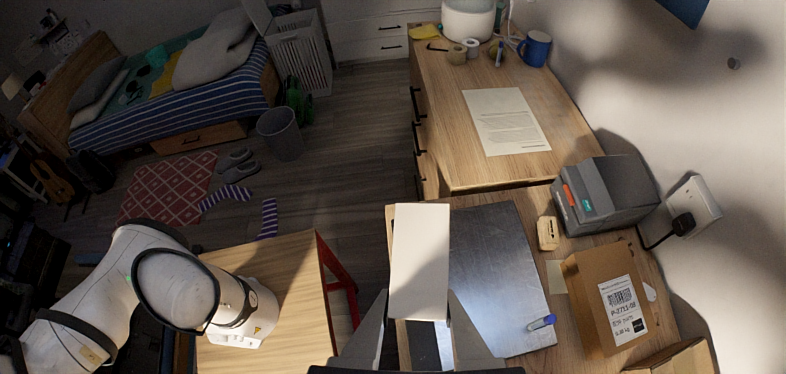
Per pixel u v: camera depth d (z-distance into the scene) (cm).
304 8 223.2
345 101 199.5
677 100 38.3
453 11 81.8
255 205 158.8
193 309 32.6
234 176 165.2
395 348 114.5
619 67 52.6
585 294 41.0
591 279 41.6
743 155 25.8
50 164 139.6
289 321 64.8
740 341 24.2
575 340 42.0
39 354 16.5
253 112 168.6
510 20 100.2
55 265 135.0
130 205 167.4
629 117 53.0
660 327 39.8
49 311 20.7
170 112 155.7
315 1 219.2
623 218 46.7
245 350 61.0
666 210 44.9
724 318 28.6
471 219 52.6
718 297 30.7
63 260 142.9
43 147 208.9
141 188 175.0
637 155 52.4
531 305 43.2
